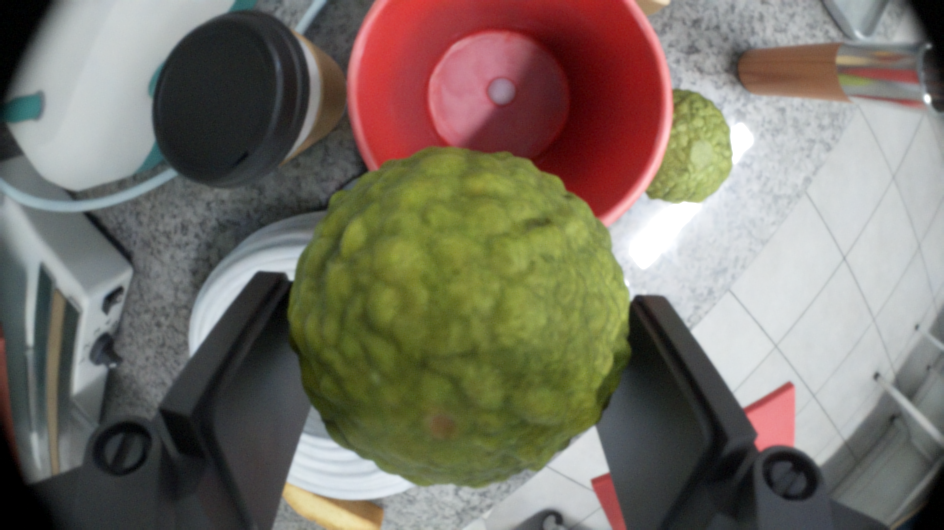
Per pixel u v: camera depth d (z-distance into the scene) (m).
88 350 0.223
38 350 0.204
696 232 0.253
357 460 0.238
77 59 0.121
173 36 0.150
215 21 0.117
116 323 0.257
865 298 1.267
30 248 0.182
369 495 0.248
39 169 0.141
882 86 0.108
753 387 1.367
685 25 0.213
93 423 0.222
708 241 0.255
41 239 0.184
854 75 0.123
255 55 0.123
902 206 1.146
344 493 0.247
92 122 0.138
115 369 0.286
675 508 0.054
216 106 0.128
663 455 0.059
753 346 1.311
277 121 0.129
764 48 0.196
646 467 0.064
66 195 0.225
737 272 0.261
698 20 0.211
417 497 0.319
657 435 0.063
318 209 0.247
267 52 0.121
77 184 0.157
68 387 0.213
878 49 0.104
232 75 0.125
